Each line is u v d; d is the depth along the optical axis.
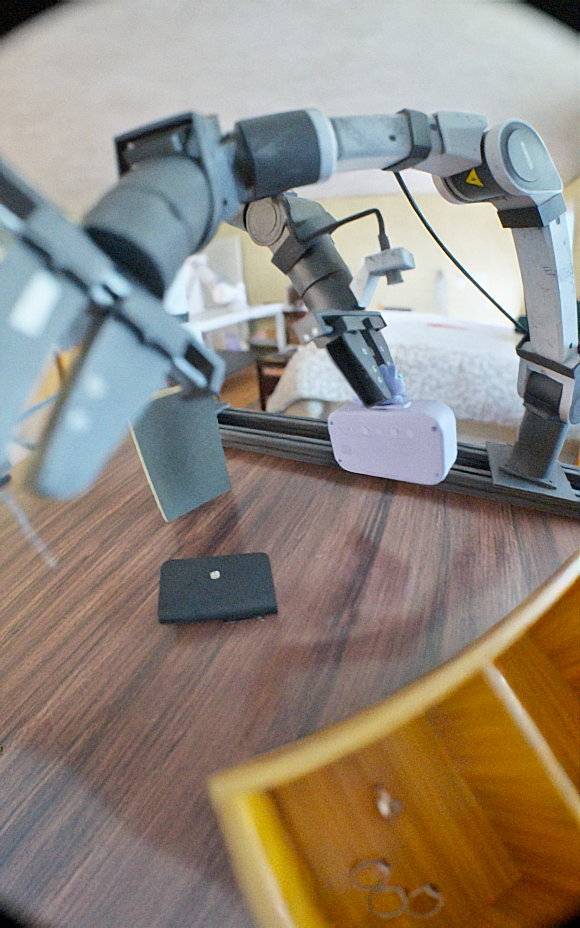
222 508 0.414
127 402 0.108
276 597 0.295
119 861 0.099
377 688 0.212
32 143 0.941
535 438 0.338
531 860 0.060
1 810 0.102
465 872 0.074
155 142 0.101
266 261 4.433
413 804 0.109
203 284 4.941
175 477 0.378
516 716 0.081
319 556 0.336
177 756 0.170
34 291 0.071
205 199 0.125
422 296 3.833
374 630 0.257
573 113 0.703
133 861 0.101
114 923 0.060
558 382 0.291
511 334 1.983
